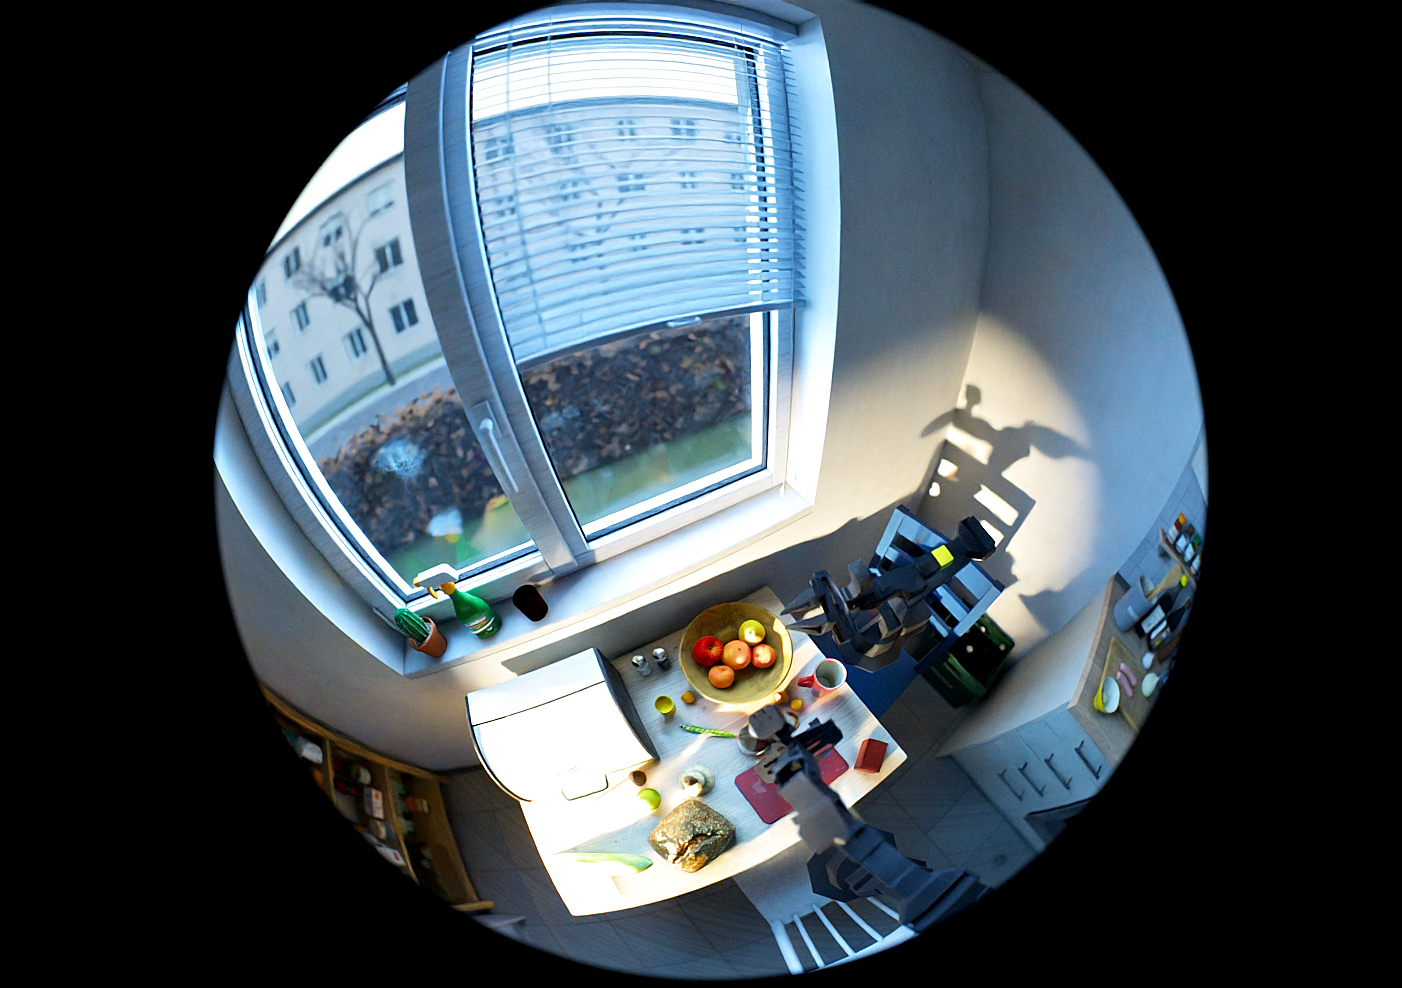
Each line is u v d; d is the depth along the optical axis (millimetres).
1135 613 334
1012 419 870
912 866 144
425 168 191
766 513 869
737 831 445
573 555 726
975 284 743
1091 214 257
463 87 132
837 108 298
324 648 324
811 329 640
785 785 302
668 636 859
